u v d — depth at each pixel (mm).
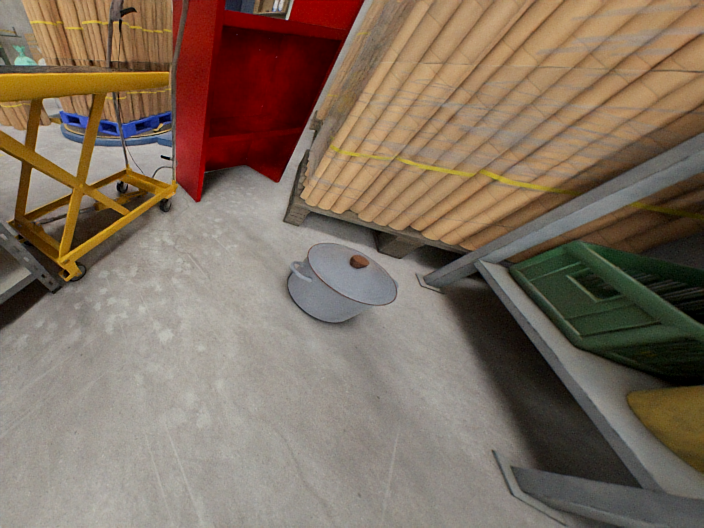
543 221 540
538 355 605
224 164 1562
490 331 656
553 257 533
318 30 796
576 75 461
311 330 638
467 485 408
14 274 588
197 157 1008
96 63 1562
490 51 532
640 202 520
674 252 627
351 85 1005
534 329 477
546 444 458
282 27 729
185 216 1085
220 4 607
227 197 1256
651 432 342
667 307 369
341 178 834
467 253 757
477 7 467
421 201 750
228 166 1597
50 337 595
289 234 1000
